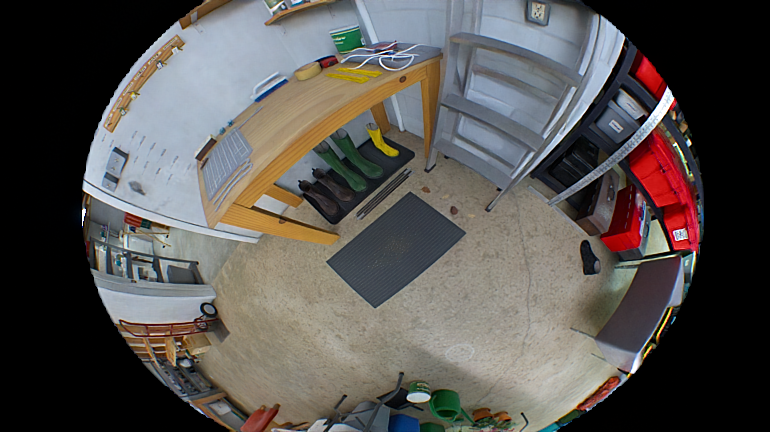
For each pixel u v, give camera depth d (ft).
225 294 3.572
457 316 2.794
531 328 2.372
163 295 1.696
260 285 3.534
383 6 1.043
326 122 1.479
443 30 1.202
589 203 2.426
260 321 3.199
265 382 2.363
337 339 2.905
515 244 3.066
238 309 3.370
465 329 2.667
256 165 1.206
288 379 2.470
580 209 2.676
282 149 1.264
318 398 2.169
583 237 2.761
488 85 1.729
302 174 3.713
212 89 1.136
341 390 2.316
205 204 1.213
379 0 0.918
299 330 3.048
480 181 3.598
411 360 2.558
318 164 3.854
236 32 0.625
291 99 1.495
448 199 3.577
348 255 3.490
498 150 2.763
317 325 3.061
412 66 1.399
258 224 1.730
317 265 3.519
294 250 3.706
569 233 2.879
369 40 1.934
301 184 3.567
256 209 1.625
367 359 2.665
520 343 2.287
